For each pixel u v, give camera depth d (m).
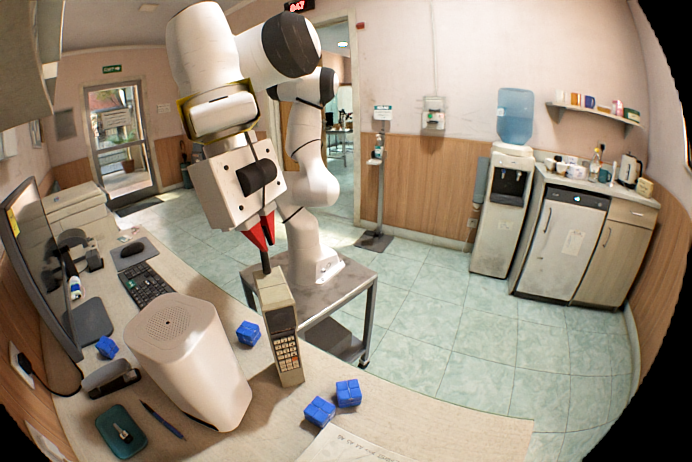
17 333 0.245
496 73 1.446
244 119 0.244
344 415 0.337
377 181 2.344
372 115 2.171
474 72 1.545
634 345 0.434
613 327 0.736
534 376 0.782
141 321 0.265
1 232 0.182
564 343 0.875
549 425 0.470
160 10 2.214
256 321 0.572
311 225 0.797
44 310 0.243
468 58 1.533
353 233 2.512
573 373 0.660
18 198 0.276
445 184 1.964
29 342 0.287
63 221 0.845
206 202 0.271
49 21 0.065
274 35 0.277
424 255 2.039
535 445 0.413
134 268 0.742
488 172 1.605
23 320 0.316
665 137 0.425
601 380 0.476
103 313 0.526
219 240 2.489
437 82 1.744
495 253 1.560
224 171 0.263
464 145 1.773
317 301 0.763
